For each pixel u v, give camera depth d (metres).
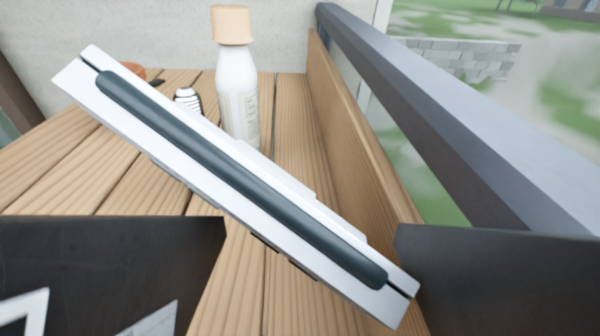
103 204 0.261
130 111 0.071
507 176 0.095
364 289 0.074
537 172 0.093
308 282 0.206
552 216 0.080
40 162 0.309
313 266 0.073
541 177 0.091
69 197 0.267
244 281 0.204
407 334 0.125
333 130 0.300
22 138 0.347
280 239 0.073
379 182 0.161
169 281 0.060
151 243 0.052
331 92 0.313
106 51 0.628
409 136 0.158
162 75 0.567
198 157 0.070
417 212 0.136
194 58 0.649
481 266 0.051
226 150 0.075
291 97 0.504
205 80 0.555
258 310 0.188
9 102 0.645
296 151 0.355
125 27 0.597
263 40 0.629
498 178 0.097
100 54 0.075
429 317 0.071
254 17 0.597
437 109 0.139
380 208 0.159
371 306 0.073
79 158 0.319
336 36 0.366
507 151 0.104
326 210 0.132
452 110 0.134
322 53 0.393
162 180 0.294
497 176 0.098
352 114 0.228
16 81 0.652
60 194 0.269
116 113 0.072
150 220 0.052
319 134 0.395
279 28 0.614
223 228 0.099
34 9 0.566
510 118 0.130
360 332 0.179
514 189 0.091
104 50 0.626
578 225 0.074
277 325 0.180
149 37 0.613
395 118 0.178
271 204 0.070
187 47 0.631
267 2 0.579
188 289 0.070
